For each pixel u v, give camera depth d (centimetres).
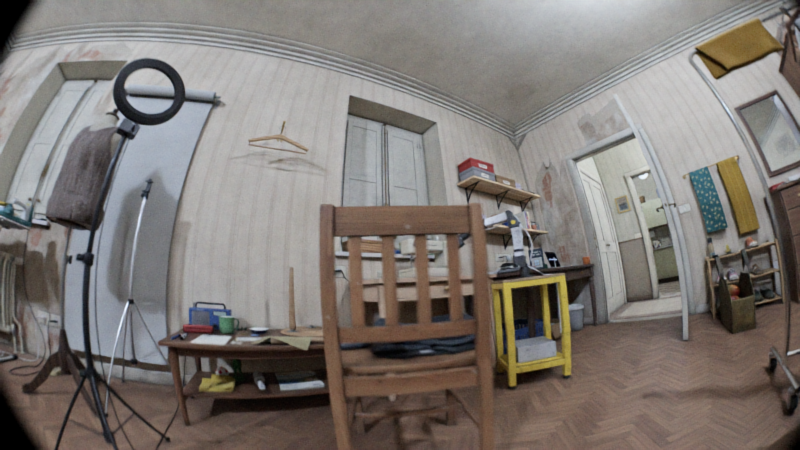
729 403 27.7
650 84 183.0
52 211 39.5
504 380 127.6
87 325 27.9
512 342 120.6
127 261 89.9
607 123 235.6
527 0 146.0
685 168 161.5
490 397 53.6
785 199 57.6
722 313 95.3
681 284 110.3
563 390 96.5
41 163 59.2
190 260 116.2
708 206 137.2
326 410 96.7
